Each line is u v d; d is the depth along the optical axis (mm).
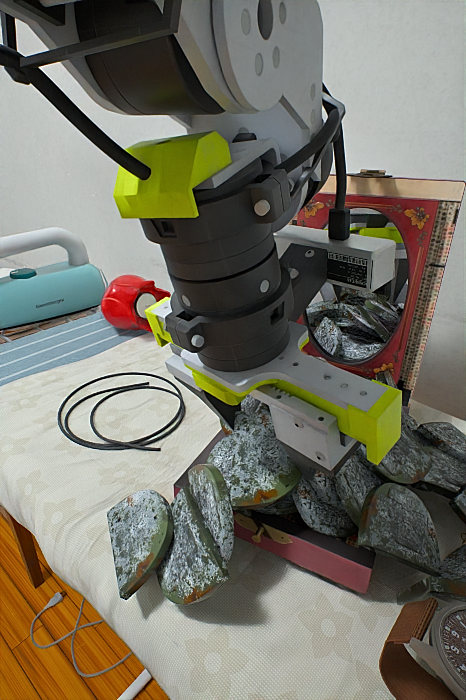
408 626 204
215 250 181
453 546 315
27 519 364
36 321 698
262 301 203
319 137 195
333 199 370
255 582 287
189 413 461
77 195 912
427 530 288
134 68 144
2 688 988
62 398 484
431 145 441
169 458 397
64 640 1082
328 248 249
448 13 395
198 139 154
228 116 207
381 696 230
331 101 204
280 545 290
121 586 266
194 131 221
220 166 168
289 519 313
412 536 275
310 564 284
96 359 568
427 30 410
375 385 194
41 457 391
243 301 198
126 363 559
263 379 222
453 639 190
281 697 226
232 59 128
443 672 179
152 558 267
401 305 385
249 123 204
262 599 277
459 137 423
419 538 279
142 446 404
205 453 352
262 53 142
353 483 282
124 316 601
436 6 399
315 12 168
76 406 470
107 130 773
